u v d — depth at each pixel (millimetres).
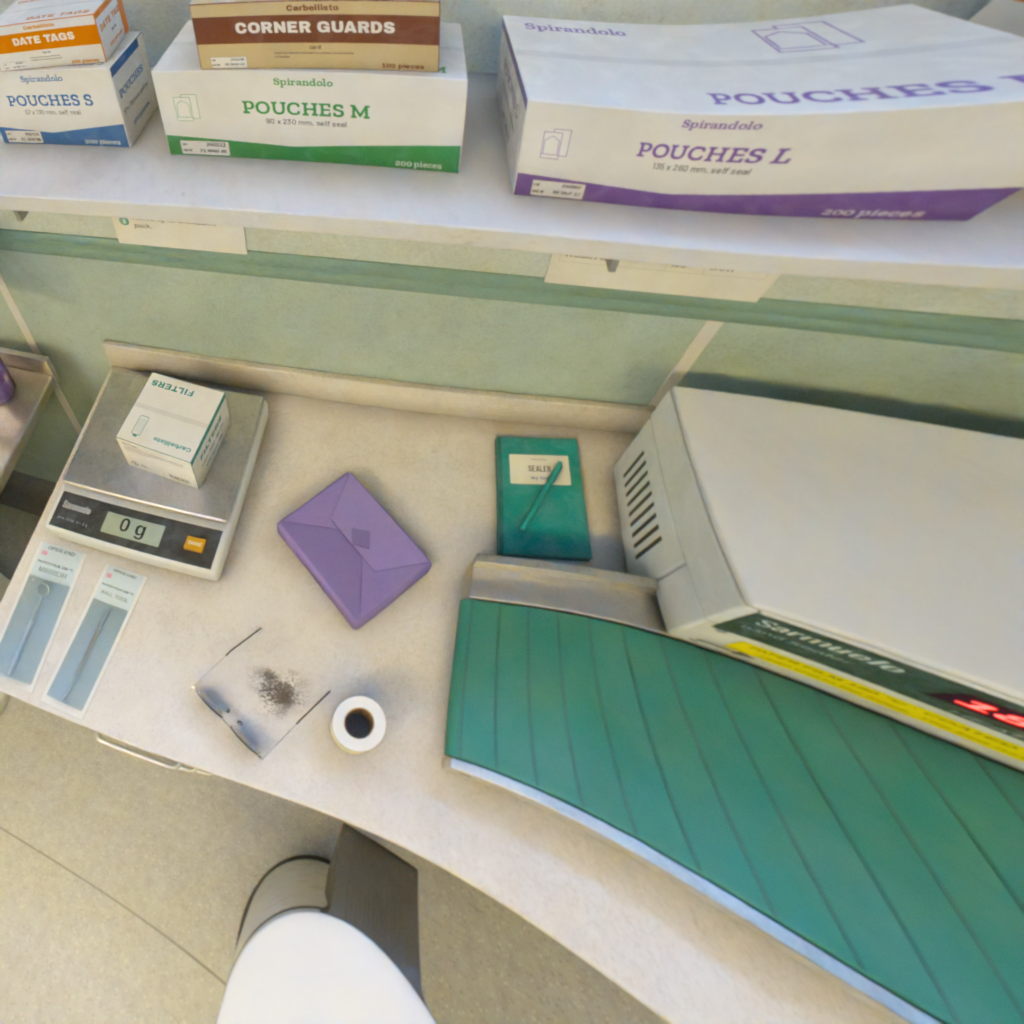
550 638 632
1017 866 487
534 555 762
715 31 414
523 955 986
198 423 927
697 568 560
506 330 834
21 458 1885
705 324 678
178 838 1189
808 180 347
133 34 611
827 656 503
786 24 399
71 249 1050
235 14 475
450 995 973
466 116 546
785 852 496
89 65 578
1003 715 465
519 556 778
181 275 1008
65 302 1180
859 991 458
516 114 445
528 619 656
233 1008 630
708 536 549
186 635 832
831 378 666
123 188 575
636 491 718
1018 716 458
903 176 330
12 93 632
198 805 1233
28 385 1234
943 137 312
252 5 464
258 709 726
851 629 471
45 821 1263
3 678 824
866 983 459
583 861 546
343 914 662
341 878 688
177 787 1273
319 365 1044
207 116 551
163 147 611
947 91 310
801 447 574
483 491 875
